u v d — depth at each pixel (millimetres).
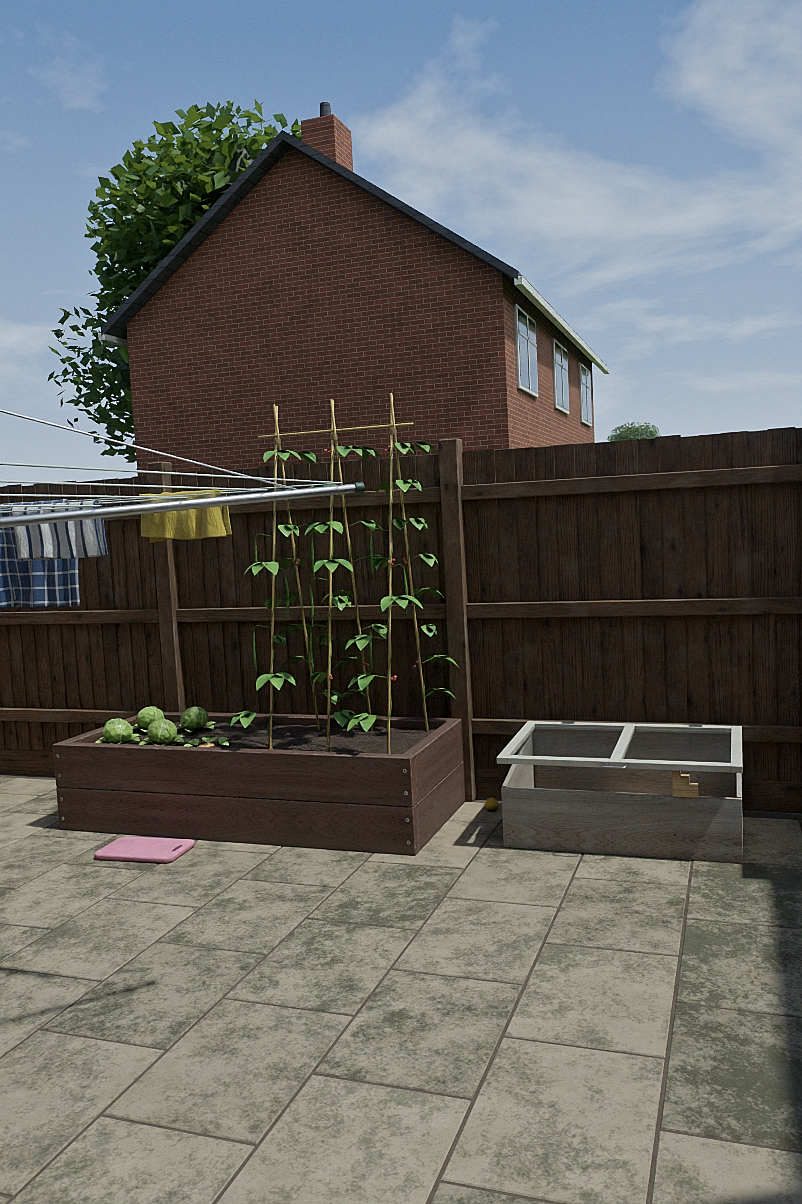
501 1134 2221
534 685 4749
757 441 4298
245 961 3177
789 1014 2680
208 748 4423
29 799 5303
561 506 4620
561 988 2890
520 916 3426
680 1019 2682
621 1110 2287
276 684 4314
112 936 3429
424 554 4479
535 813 4084
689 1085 2373
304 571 5110
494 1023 2709
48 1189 2110
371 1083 2454
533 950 3152
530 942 3212
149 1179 2126
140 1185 2108
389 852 4133
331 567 4245
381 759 4102
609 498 4537
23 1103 2437
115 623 5542
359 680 4189
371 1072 2497
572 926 3320
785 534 4295
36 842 4540
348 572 5018
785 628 4335
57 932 3488
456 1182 2072
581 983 2915
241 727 5061
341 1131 2261
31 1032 2789
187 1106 2389
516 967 3039
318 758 4203
